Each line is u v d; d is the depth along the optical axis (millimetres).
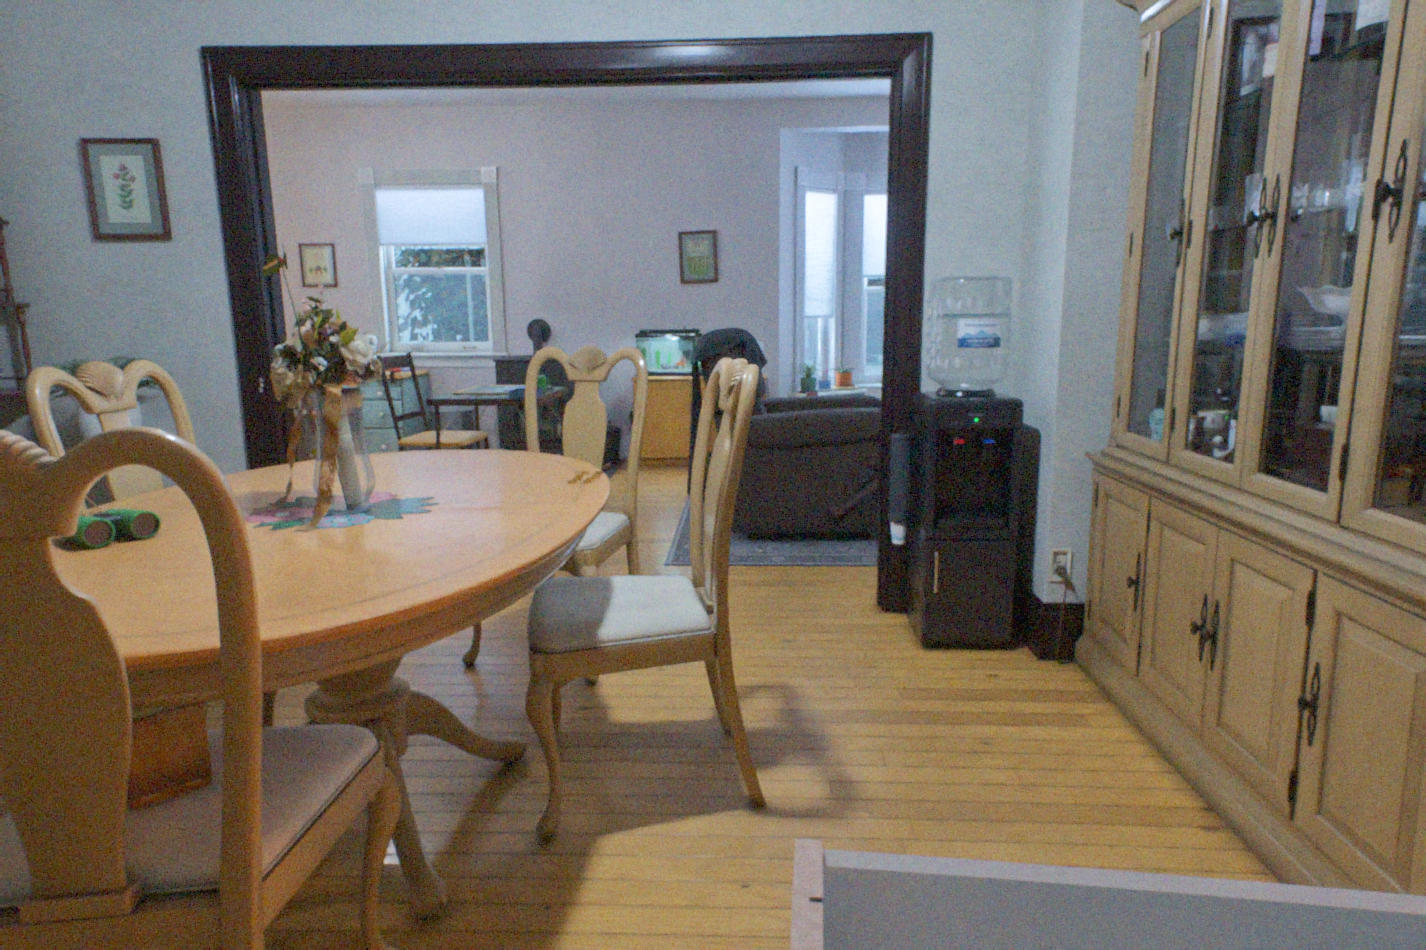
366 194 7106
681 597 2236
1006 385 3410
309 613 1295
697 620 2093
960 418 3008
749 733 2561
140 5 3320
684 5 3229
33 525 997
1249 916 495
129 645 1182
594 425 3252
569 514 1911
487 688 2892
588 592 2286
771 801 2207
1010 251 3324
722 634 2085
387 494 2136
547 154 7005
